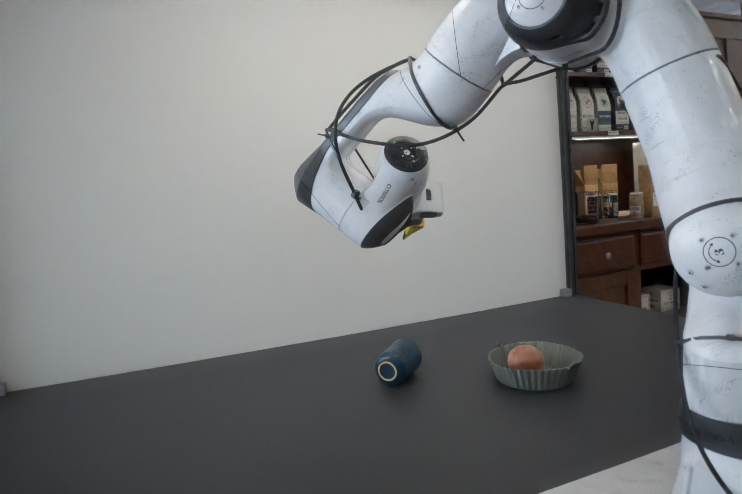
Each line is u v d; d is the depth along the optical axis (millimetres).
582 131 2744
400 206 840
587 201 2407
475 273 1777
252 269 1516
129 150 1383
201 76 1436
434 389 1137
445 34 708
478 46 691
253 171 1501
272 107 1509
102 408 1164
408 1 1636
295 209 1550
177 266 1443
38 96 1300
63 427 1071
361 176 853
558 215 1885
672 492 643
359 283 1633
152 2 1380
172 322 1447
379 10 1604
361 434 953
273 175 1521
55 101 1314
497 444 874
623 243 2443
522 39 610
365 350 1455
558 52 638
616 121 2821
